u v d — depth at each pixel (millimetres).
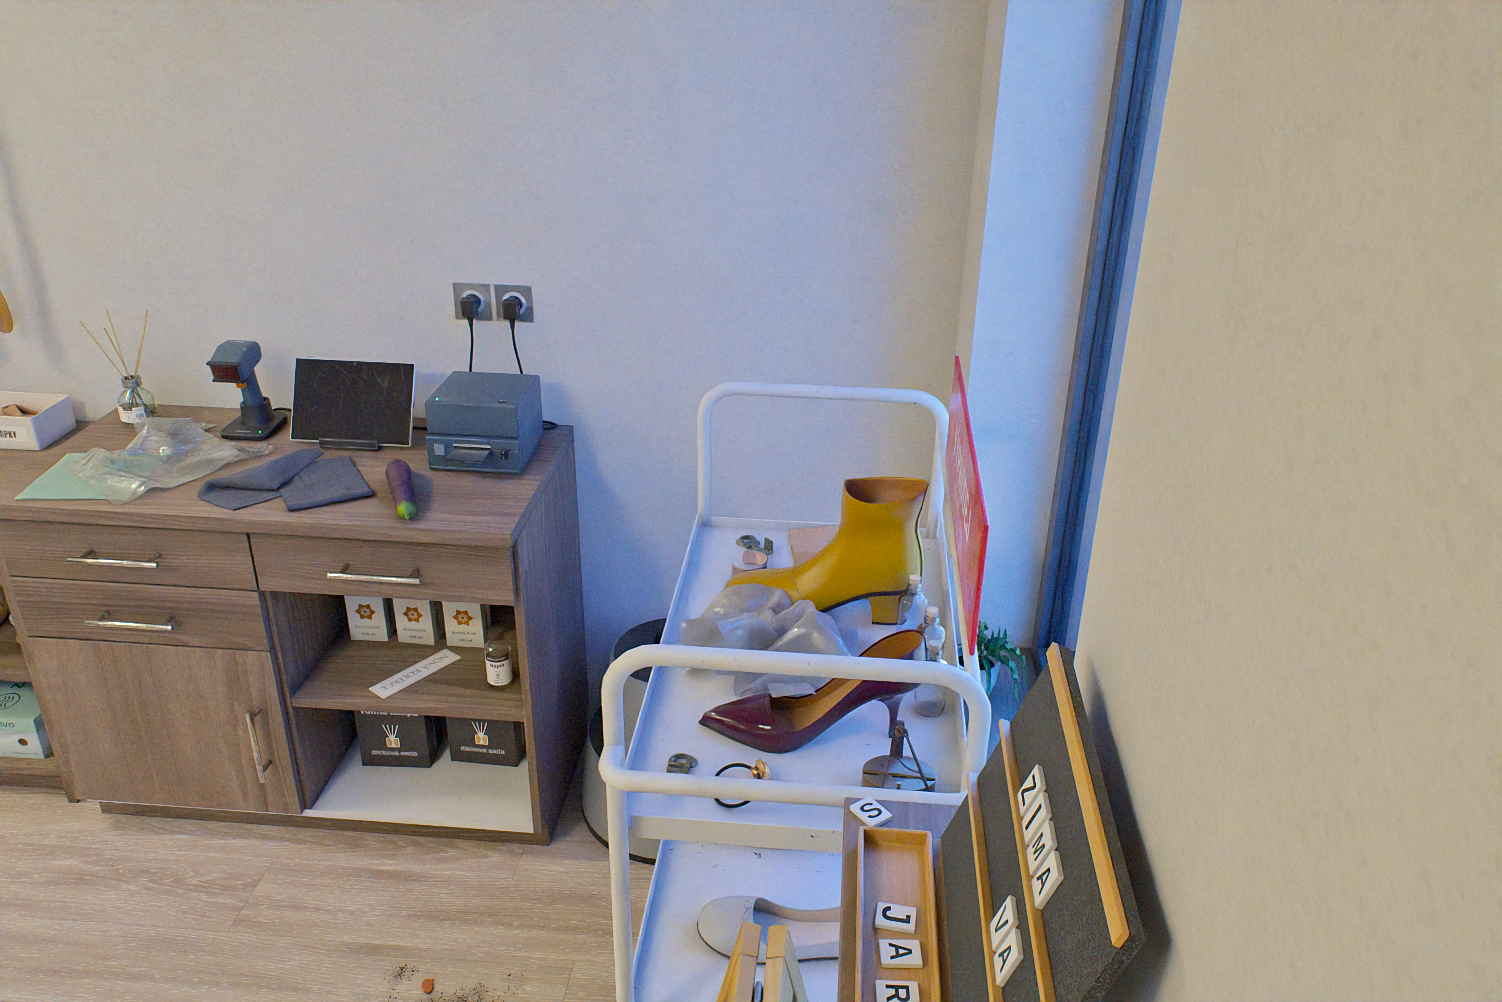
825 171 2269
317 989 2216
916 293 2357
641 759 1441
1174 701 730
